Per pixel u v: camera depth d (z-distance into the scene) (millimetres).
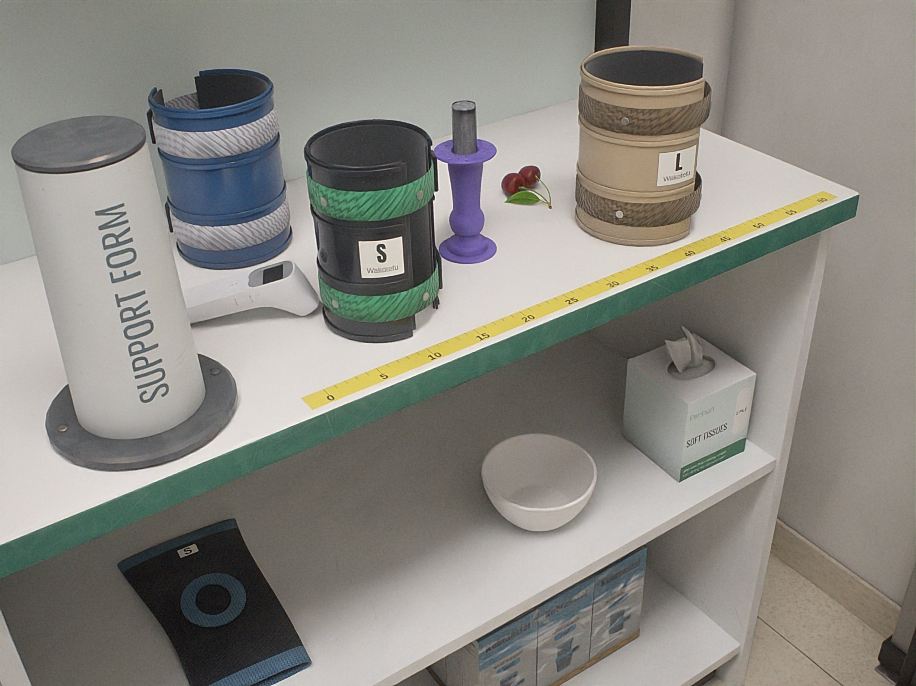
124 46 1005
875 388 1518
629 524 1235
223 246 992
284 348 888
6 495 736
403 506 1274
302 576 1179
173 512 1276
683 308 1383
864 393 1539
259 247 1007
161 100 982
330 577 1177
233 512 1273
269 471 1337
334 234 842
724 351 1343
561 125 1300
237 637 1083
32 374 866
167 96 1053
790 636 1671
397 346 885
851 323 1516
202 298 905
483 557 1196
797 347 1232
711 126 1588
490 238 1047
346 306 874
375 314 872
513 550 1204
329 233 845
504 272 988
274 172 992
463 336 895
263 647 1071
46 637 1112
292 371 858
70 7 959
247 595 1130
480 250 1009
